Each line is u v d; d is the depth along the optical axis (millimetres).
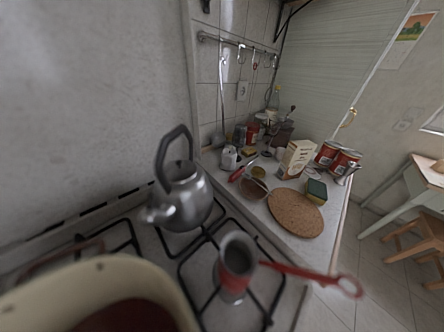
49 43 207
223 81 539
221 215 427
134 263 181
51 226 307
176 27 314
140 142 364
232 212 440
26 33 191
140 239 349
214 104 561
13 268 277
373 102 1305
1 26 177
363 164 1523
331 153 567
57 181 278
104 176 336
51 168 264
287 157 474
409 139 1222
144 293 216
